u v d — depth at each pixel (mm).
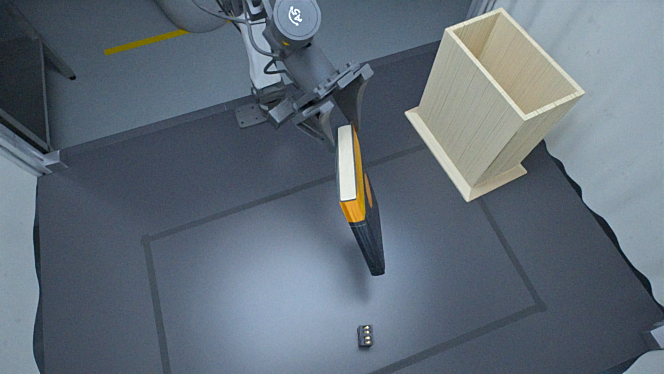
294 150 1009
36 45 1930
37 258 1736
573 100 709
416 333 810
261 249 891
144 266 875
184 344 802
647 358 766
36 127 1712
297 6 444
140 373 779
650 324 816
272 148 1012
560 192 952
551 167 984
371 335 740
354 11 2483
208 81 2232
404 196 949
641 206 817
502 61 851
